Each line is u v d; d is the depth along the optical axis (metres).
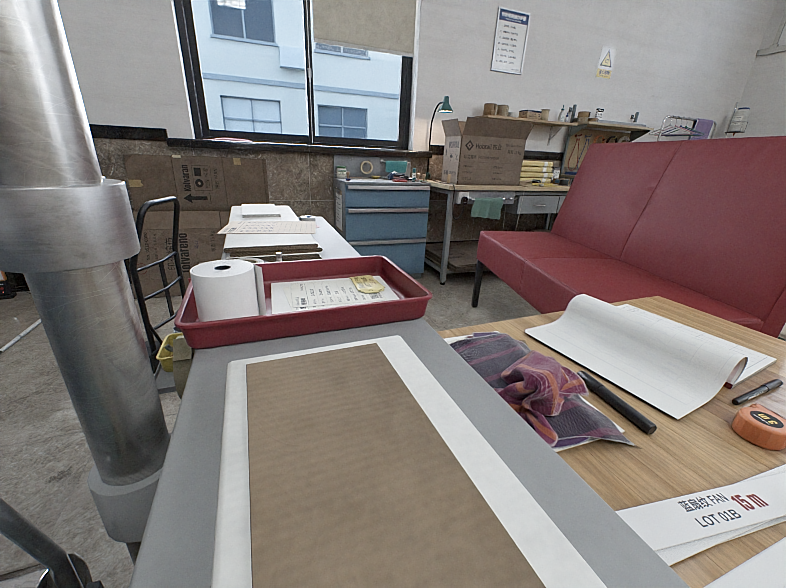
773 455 0.448
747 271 1.201
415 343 0.437
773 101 3.963
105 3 2.059
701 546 0.331
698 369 0.575
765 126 4.044
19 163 0.198
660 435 0.472
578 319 0.751
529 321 0.787
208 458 0.263
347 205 2.545
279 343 0.422
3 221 0.197
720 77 3.983
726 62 3.932
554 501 0.243
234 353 0.398
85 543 0.927
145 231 2.375
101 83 2.179
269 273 0.595
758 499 0.379
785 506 0.373
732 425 0.490
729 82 4.060
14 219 0.198
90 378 0.254
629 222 1.735
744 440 0.470
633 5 3.270
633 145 1.846
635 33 3.386
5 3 0.178
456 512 0.196
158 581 0.188
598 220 1.934
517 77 3.126
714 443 0.463
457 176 2.652
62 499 1.036
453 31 2.795
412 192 2.686
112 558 0.896
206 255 2.503
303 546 0.176
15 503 1.019
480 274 2.398
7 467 1.128
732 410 0.528
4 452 1.181
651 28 3.429
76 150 0.215
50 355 1.717
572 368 0.616
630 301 0.931
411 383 0.311
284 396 0.281
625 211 1.767
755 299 1.172
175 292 2.437
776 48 3.881
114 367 0.260
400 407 0.275
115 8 2.081
